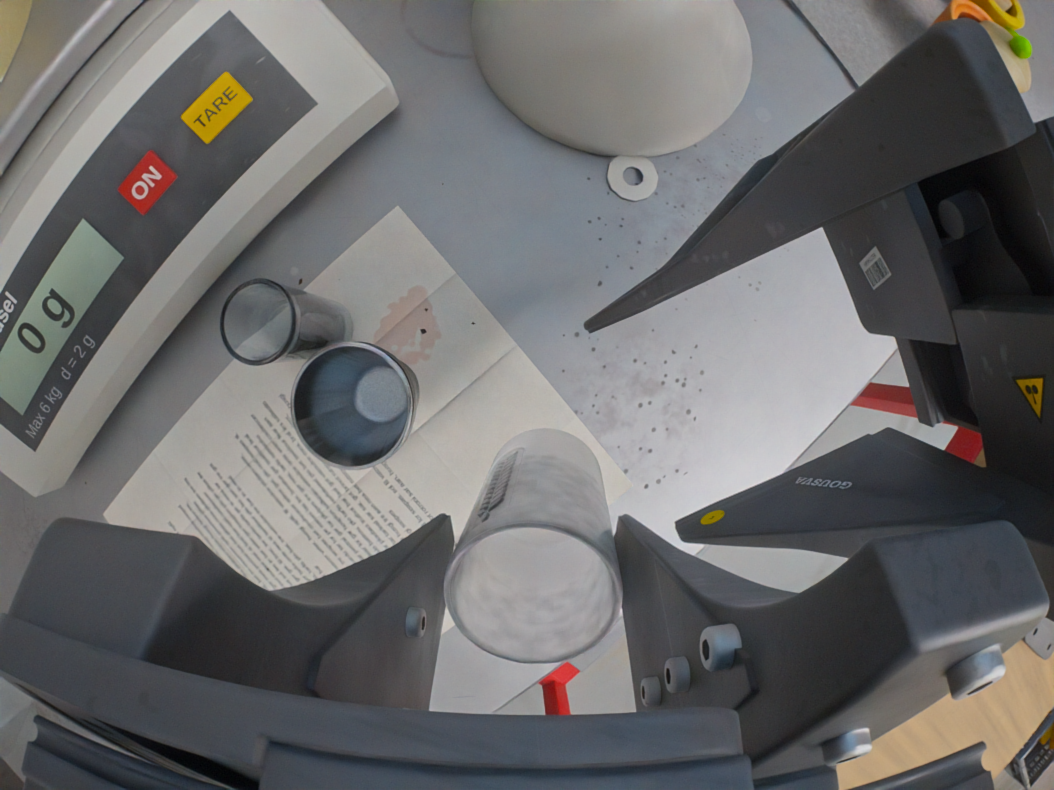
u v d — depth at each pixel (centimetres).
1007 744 26.9
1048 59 23.3
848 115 7.6
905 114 6.5
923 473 11.6
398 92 23.8
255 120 19.0
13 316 17.8
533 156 24.3
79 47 13.3
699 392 25.7
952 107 5.6
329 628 6.6
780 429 26.0
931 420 13.7
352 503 25.8
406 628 10.0
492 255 24.8
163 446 25.3
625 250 24.9
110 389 22.2
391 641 9.1
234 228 21.1
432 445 25.6
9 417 19.5
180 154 18.4
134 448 25.4
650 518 26.3
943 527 9.4
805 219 9.5
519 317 25.1
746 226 10.5
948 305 10.0
